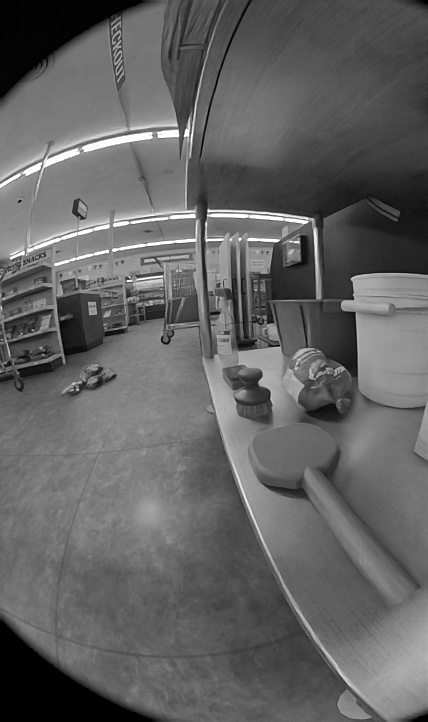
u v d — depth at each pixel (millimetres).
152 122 1373
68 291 2071
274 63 66
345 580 111
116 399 916
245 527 355
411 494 189
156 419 762
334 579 114
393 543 137
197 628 134
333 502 172
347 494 208
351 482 225
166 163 2483
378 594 85
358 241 813
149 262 8295
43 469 359
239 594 210
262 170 464
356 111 130
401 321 332
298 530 168
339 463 260
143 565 226
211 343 786
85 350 2267
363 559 113
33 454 397
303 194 631
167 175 2870
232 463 268
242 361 740
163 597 175
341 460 265
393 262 678
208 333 767
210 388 519
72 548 188
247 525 360
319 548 146
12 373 817
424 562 107
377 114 127
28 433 491
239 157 237
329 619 78
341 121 153
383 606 79
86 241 4636
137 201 3535
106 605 111
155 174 2721
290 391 412
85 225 3614
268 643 123
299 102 125
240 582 234
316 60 60
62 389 995
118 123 1106
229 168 436
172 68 66
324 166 269
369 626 65
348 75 75
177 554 271
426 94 69
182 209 4661
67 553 169
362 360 432
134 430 673
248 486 228
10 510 154
